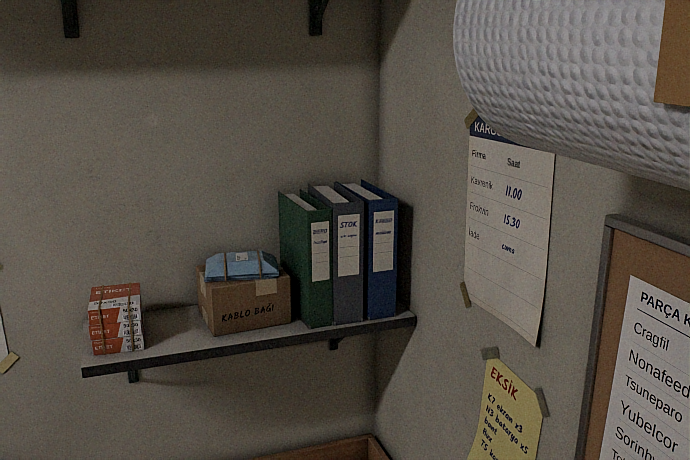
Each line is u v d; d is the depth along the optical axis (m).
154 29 1.147
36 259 1.185
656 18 0.339
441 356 1.180
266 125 1.264
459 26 0.527
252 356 1.390
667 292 0.654
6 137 1.113
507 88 0.489
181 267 1.283
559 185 0.819
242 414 1.421
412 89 1.183
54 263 1.198
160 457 1.381
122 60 1.143
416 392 1.300
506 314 0.961
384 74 1.293
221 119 1.231
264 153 1.278
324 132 1.308
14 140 1.118
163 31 1.153
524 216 0.894
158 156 1.210
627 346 0.713
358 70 1.297
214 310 1.159
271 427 1.455
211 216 1.276
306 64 1.258
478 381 1.062
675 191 0.648
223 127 1.237
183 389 1.356
